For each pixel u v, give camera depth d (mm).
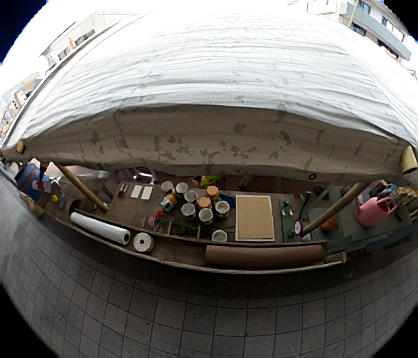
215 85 282
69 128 276
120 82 340
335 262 372
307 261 440
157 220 903
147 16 982
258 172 330
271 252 473
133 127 270
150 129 270
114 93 315
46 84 859
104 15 4783
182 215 975
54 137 302
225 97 256
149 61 388
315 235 947
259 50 396
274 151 279
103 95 319
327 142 241
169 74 325
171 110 247
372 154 227
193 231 873
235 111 235
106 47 614
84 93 353
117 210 989
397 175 243
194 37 505
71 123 275
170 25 740
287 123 234
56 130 281
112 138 297
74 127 274
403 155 187
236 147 282
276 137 257
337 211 590
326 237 920
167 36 555
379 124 206
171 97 268
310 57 365
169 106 254
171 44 474
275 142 264
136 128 271
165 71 339
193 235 879
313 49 390
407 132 185
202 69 329
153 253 544
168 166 334
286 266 491
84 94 349
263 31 514
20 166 720
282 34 481
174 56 396
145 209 1002
